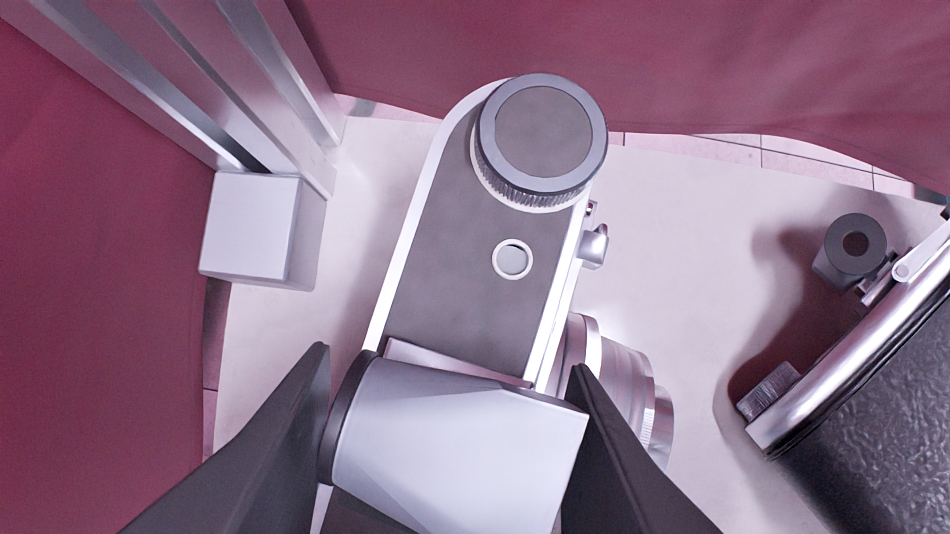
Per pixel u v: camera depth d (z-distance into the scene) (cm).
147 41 9.0
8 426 9.9
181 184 17.5
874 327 15.5
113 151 13.5
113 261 14.6
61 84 10.8
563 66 16.6
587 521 7.8
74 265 12.8
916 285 14.8
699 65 16.0
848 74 15.8
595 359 13.4
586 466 8.2
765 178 22.0
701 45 14.8
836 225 17.1
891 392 14.7
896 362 14.8
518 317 10.9
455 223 11.1
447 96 19.7
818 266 19.0
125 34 8.7
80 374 12.9
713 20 13.4
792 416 16.7
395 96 21.1
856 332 15.9
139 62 11.0
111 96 11.8
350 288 21.1
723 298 21.2
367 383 7.7
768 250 21.5
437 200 11.2
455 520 7.3
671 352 20.9
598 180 21.8
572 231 11.1
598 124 10.4
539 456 7.5
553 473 7.5
